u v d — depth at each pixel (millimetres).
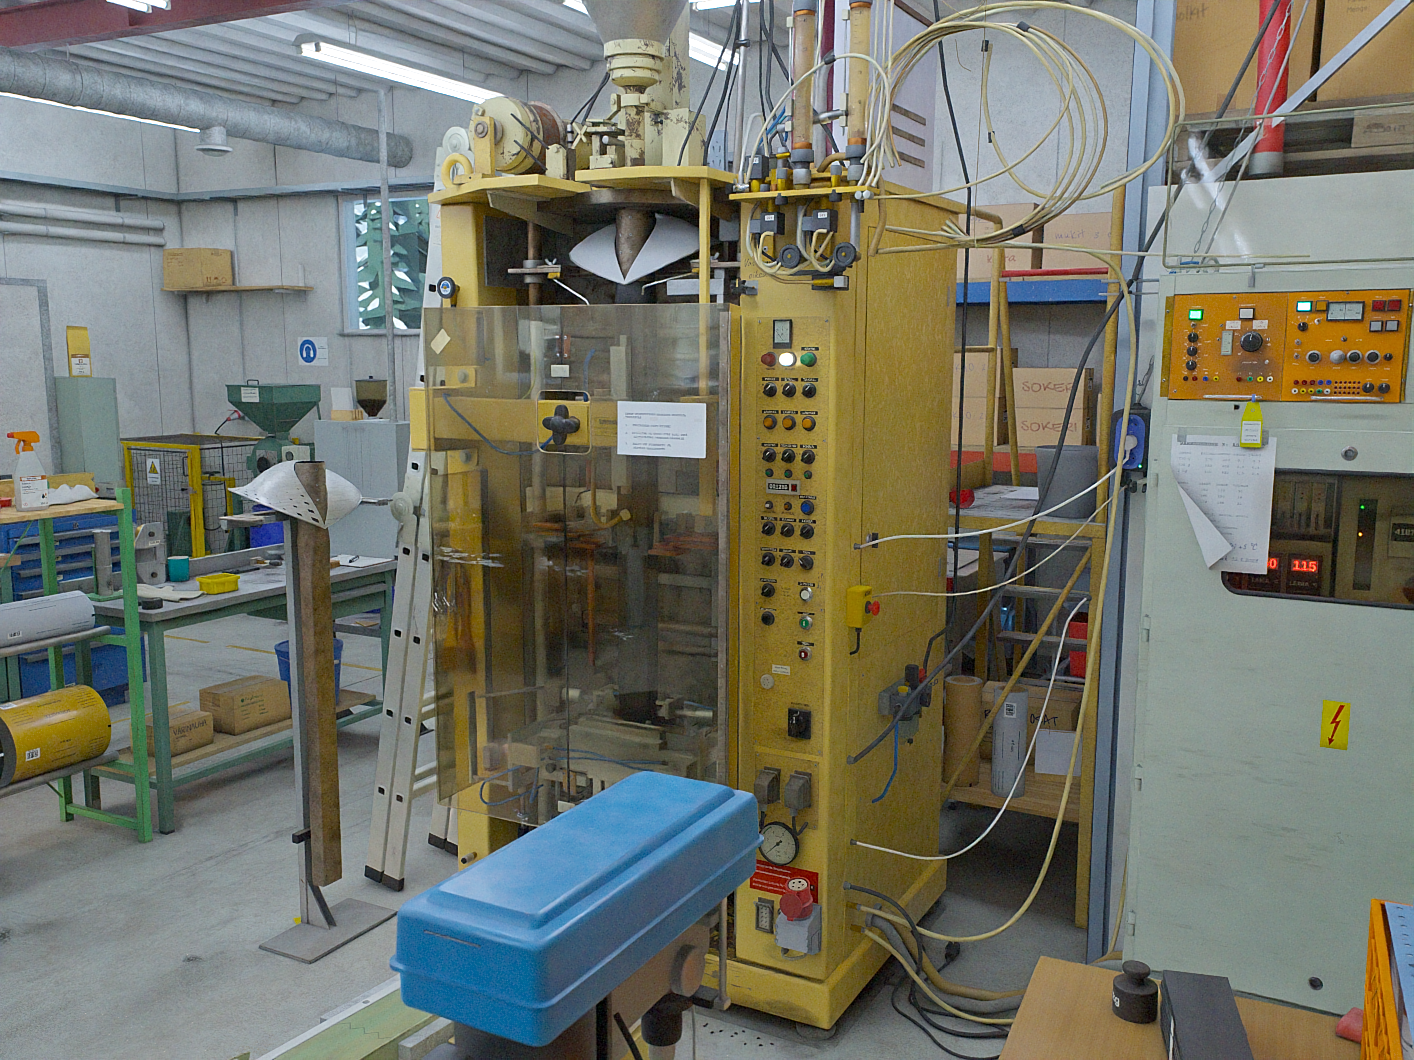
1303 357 2704
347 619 8516
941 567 3965
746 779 3371
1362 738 2731
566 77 8118
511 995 988
